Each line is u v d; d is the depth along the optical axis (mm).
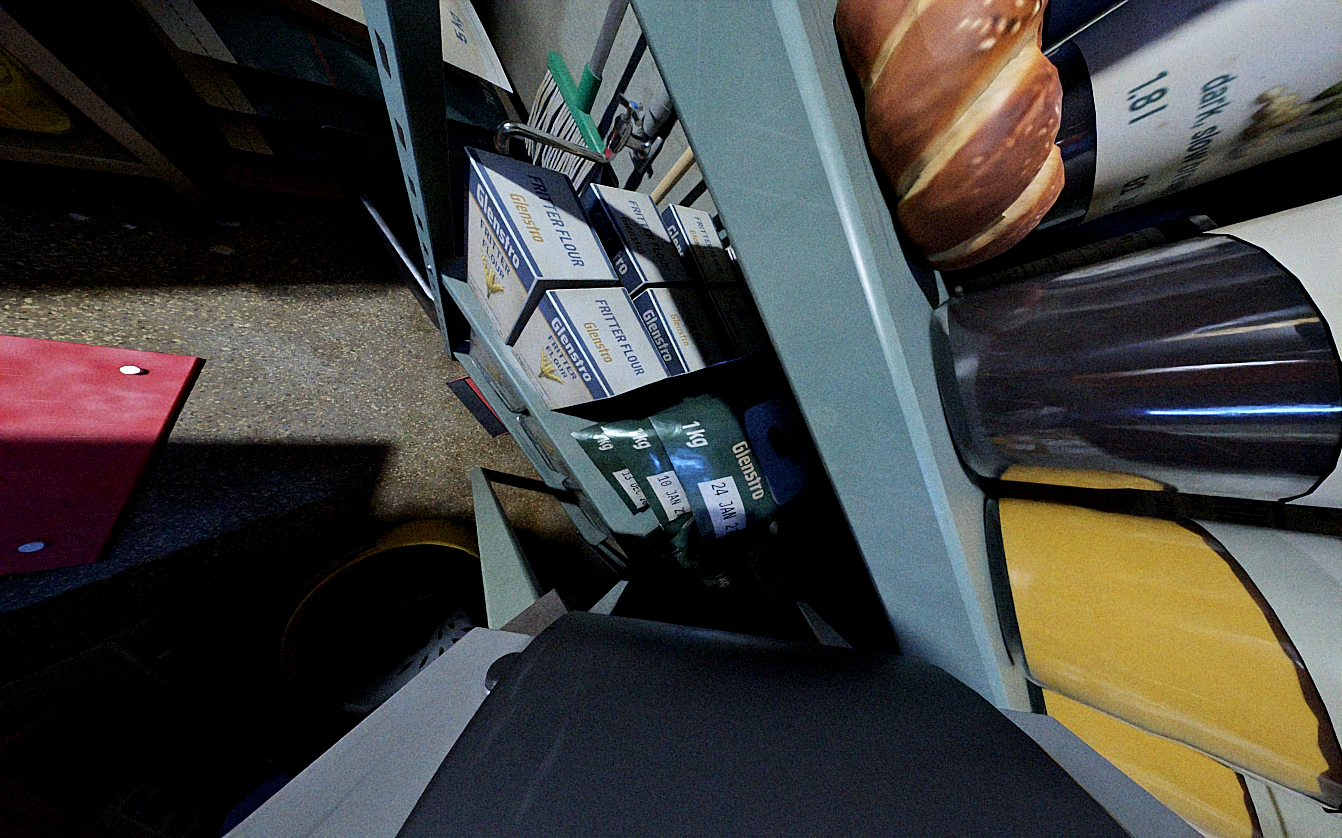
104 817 285
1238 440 58
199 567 479
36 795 259
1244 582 80
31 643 393
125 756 318
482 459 757
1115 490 161
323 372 600
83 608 417
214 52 389
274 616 519
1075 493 171
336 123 477
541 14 526
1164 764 116
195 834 323
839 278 63
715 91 61
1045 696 141
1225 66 88
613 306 242
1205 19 87
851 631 421
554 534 844
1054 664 95
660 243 291
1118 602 88
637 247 270
